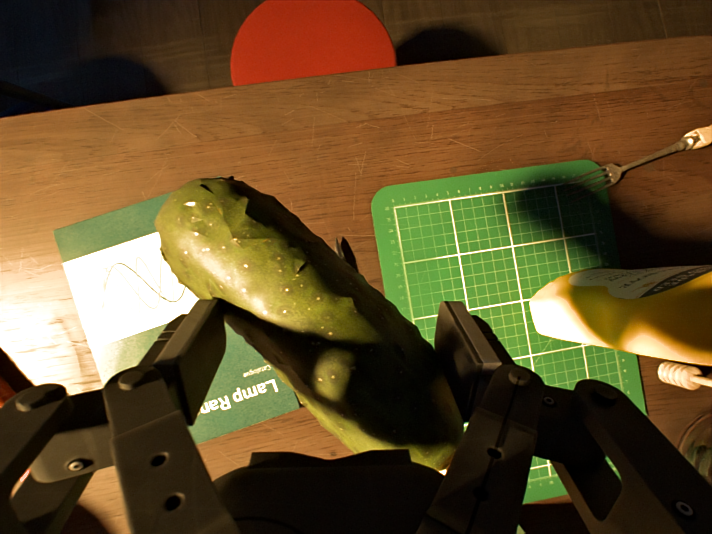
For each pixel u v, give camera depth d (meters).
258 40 0.614
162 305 0.297
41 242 0.300
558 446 0.087
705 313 0.177
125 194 0.306
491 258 0.320
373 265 0.317
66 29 1.034
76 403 0.082
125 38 1.043
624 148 0.336
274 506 0.059
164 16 1.053
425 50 1.098
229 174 0.312
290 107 0.318
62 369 0.297
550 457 0.089
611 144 0.335
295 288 0.113
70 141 0.305
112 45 1.040
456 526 0.050
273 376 0.300
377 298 0.128
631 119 0.338
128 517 0.051
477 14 1.113
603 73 0.338
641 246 0.333
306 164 0.317
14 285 0.298
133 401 0.077
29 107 0.843
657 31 1.149
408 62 1.093
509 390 0.085
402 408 0.108
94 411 0.080
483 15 1.114
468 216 0.321
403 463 0.068
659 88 0.341
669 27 1.152
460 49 1.105
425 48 1.098
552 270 0.323
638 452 0.070
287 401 0.300
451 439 0.114
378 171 0.321
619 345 0.220
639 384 0.324
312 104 0.319
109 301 0.294
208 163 0.312
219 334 0.123
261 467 0.066
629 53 0.340
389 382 0.109
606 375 0.323
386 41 0.626
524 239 0.323
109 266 0.295
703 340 0.178
